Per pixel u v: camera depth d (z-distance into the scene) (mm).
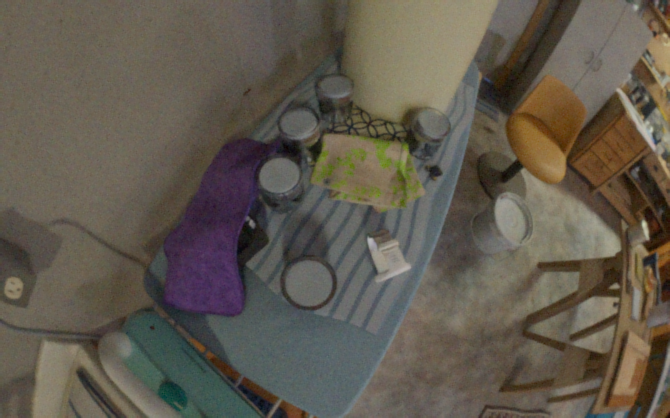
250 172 318
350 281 327
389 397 920
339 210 372
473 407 856
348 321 302
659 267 797
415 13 258
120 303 351
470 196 1418
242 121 506
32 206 145
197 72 327
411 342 1049
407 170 397
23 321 120
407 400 909
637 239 470
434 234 361
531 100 1088
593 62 885
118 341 195
